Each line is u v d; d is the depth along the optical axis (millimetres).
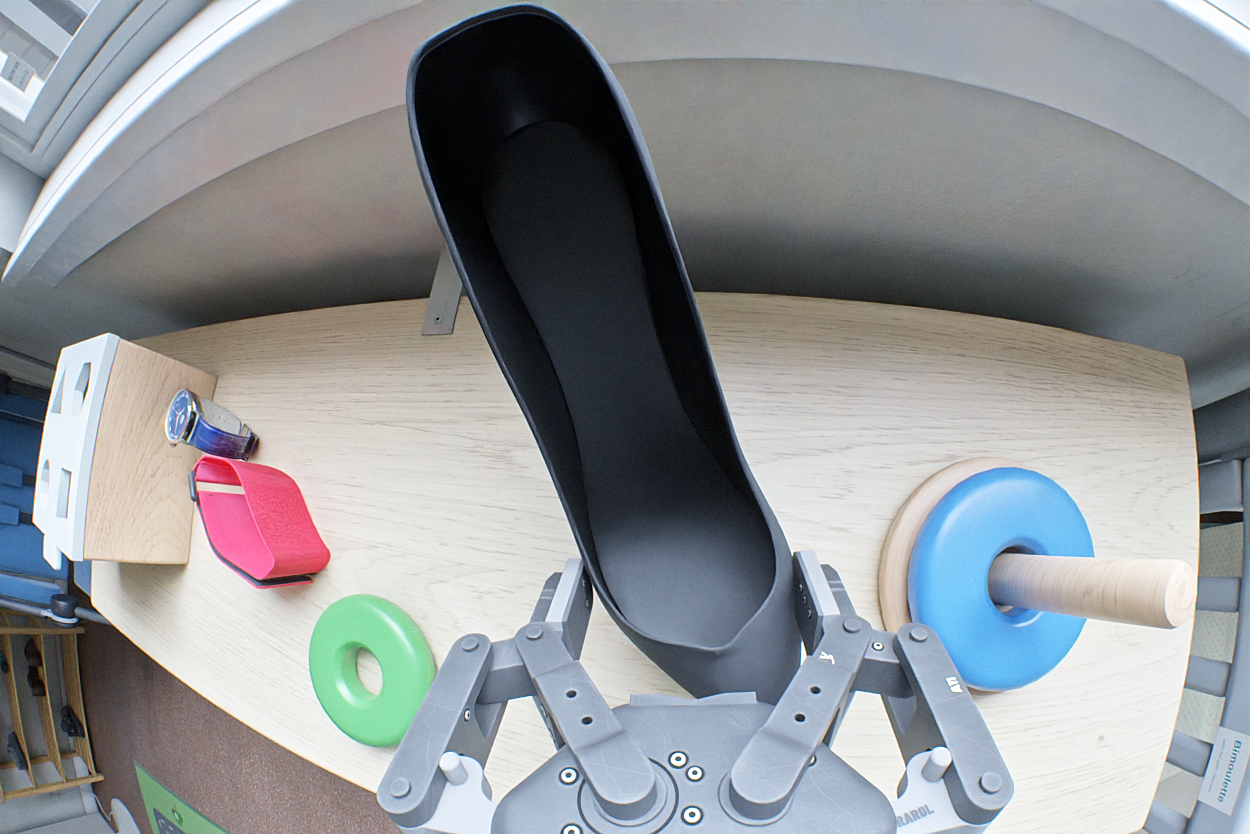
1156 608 81
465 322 288
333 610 249
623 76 168
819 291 326
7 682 772
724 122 188
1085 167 143
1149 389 196
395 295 399
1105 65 82
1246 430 181
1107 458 198
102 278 320
